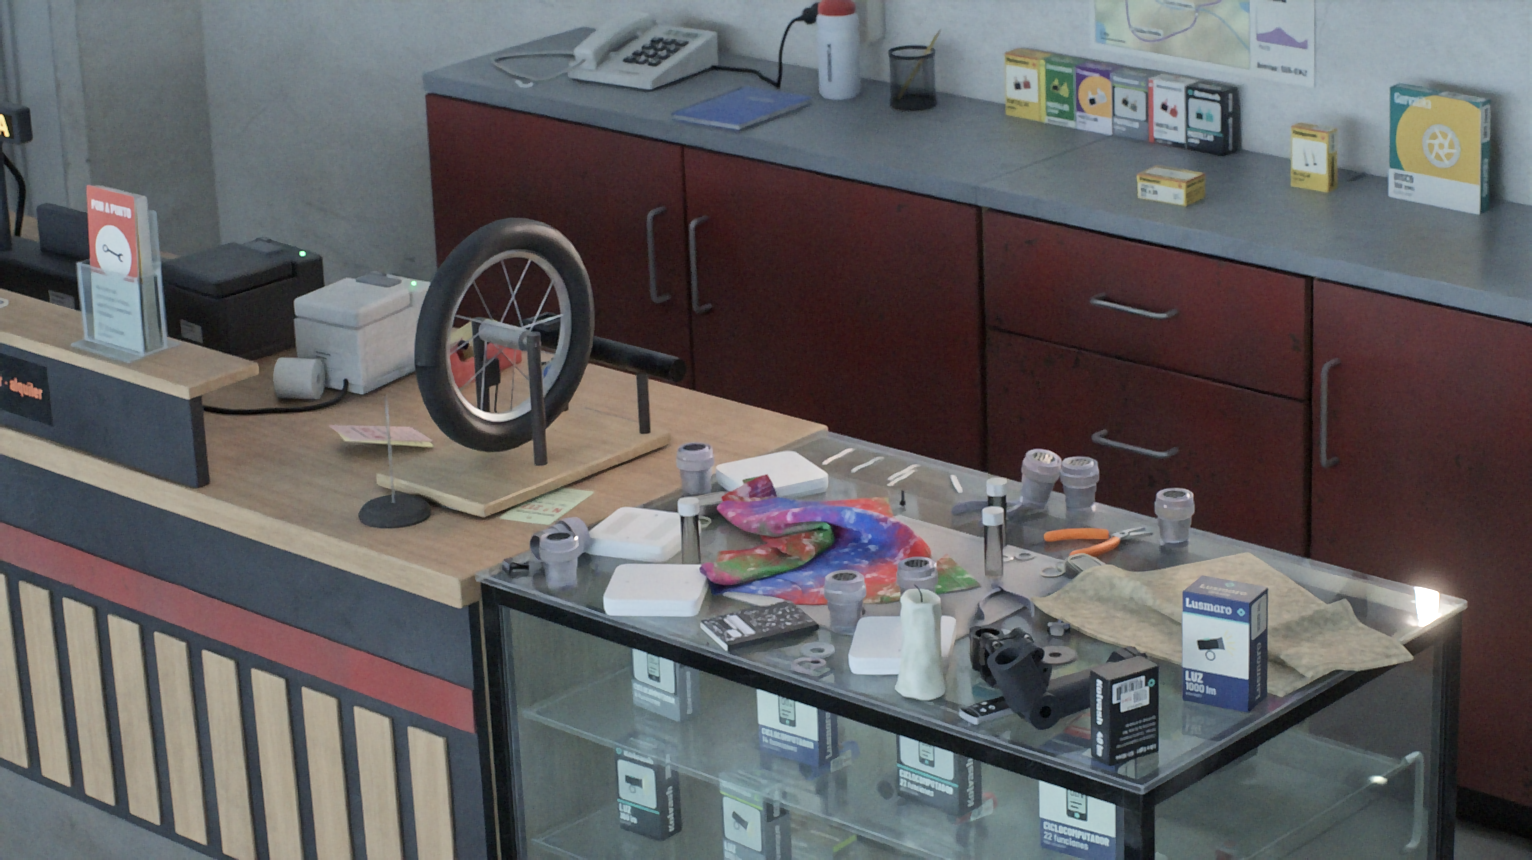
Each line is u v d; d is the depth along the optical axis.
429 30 7.597
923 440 6.411
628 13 6.987
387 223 7.851
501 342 4.874
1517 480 5.610
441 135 7.018
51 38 7.791
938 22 6.688
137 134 8.015
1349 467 5.818
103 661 5.232
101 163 7.958
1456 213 5.925
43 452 5.135
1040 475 4.712
